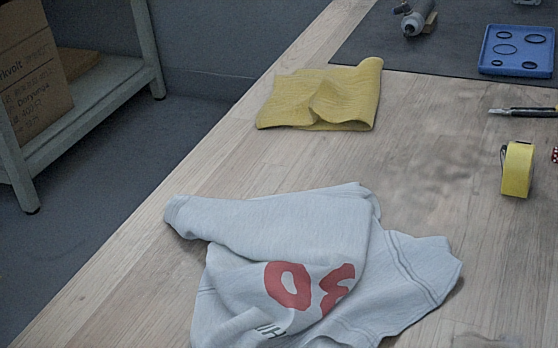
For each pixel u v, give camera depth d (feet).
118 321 1.967
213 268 1.963
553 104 2.855
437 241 2.138
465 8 3.748
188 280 2.093
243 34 7.886
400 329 1.875
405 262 2.041
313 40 3.526
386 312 1.901
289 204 2.228
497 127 2.729
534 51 3.237
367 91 2.905
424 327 1.887
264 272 1.865
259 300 1.874
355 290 1.980
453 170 2.499
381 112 2.877
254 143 2.727
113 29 8.514
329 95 2.923
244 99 3.037
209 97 8.564
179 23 8.115
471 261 2.095
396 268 2.034
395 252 2.063
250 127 2.833
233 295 1.876
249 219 2.222
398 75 3.149
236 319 1.791
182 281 2.091
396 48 3.370
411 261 2.039
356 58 3.301
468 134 2.697
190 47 8.253
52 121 7.236
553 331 1.851
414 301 1.922
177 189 2.494
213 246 2.115
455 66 3.173
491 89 2.991
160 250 2.216
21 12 6.625
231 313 1.925
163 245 2.236
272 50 7.868
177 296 2.038
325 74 3.023
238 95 8.387
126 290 2.071
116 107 7.771
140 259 2.185
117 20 8.414
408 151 2.620
